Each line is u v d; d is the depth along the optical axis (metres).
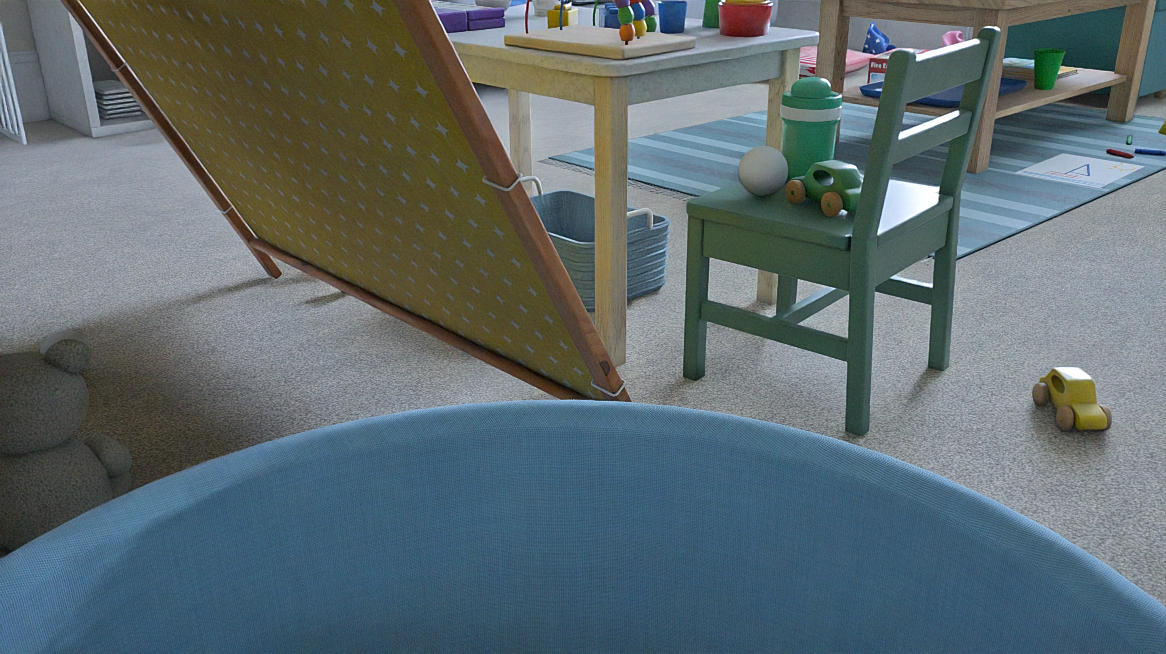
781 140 1.710
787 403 1.472
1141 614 0.609
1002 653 0.707
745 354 1.629
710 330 1.719
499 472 0.861
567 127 3.212
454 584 0.896
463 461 0.852
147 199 2.493
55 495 1.080
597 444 0.852
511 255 1.129
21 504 1.069
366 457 0.824
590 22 1.815
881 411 1.447
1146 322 1.733
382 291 1.588
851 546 0.792
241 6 1.136
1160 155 2.782
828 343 1.375
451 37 1.644
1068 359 1.600
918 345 1.655
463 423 0.847
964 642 0.735
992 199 2.404
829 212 1.375
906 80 1.200
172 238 2.208
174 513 0.742
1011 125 3.151
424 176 1.135
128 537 0.717
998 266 1.996
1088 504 1.224
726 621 0.884
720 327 1.730
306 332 1.727
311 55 1.104
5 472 1.067
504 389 1.522
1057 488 1.257
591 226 2.020
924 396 1.488
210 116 1.523
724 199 1.461
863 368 1.347
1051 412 1.439
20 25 3.284
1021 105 2.722
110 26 1.557
